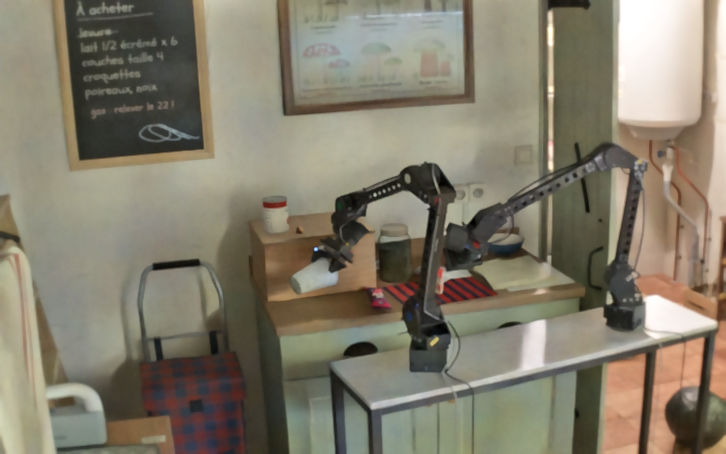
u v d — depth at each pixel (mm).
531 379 2388
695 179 5046
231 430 2847
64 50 2740
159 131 2891
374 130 3077
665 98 4616
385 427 2784
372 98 3039
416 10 2996
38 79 2756
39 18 2708
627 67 4677
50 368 2732
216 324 3117
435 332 2422
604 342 2521
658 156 4849
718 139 4785
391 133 3095
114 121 2846
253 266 3005
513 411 2888
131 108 2849
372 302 2687
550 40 4698
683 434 3303
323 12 2921
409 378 2352
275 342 2705
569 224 3174
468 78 3092
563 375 2899
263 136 2988
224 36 2870
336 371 2424
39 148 2813
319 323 2623
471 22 3038
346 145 3067
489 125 3177
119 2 2753
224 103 2927
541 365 2393
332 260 2594
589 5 2815
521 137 3219
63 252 2919
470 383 2313
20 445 932
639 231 5368
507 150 3219
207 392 2774
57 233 2898
